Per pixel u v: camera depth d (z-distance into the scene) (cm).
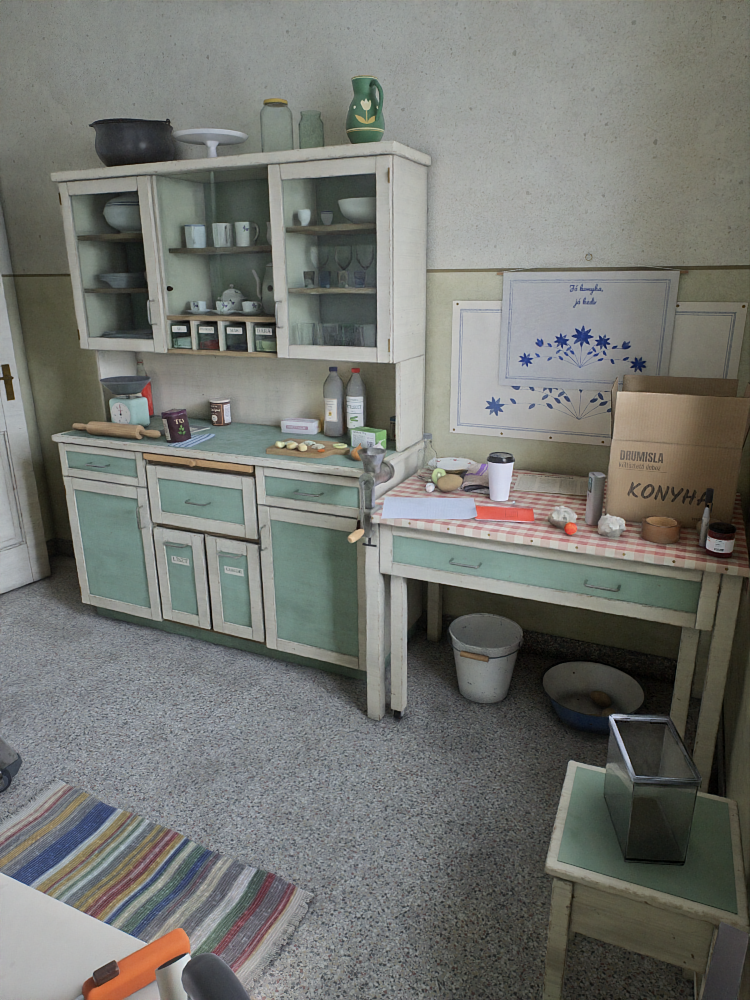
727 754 205.2
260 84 266.9
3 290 320.9
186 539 278.9
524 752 228.3
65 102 306.5
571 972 156.4
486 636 268.8
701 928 119.9
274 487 254.2
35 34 302.9
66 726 243.8
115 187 267.7
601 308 238.1
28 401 366.0
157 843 192.3
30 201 330.7
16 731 241.4
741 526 205.0
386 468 222.9
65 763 225.3
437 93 241.3
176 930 69.0
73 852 189.9
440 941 164.0
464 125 240.6
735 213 215.2
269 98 267.0
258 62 264.8
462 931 166.4
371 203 236.2
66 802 207.6
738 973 57.1
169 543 284.5
